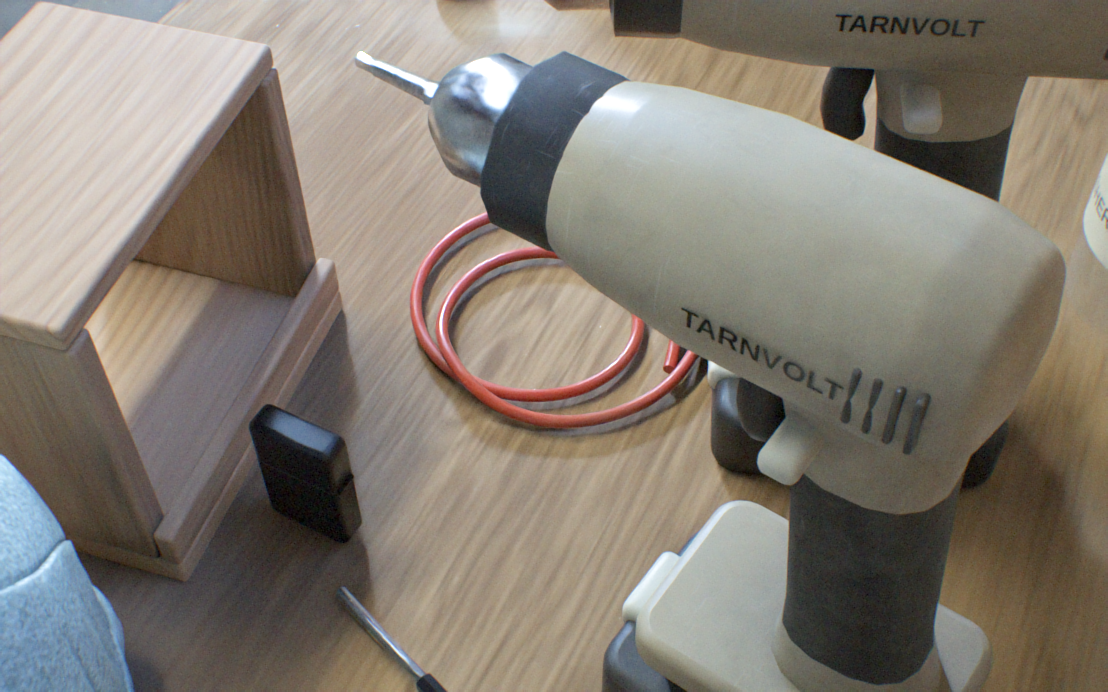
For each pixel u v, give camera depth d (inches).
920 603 14.31
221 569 20.20
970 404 10.99
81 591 15.65
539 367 22.67
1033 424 21.67
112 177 17.75
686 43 28.45
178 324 22.85
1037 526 20.40
